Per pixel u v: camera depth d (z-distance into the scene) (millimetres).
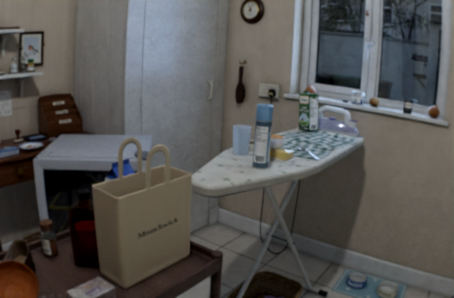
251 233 2711
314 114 1899
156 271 911
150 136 1836
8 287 669
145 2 1924
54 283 811
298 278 2149
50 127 2013
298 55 2361
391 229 2070
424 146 1877
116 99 2006
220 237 2643
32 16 1910
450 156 1786
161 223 897
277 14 2301
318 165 1358
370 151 2089
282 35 2309
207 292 1986
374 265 2151
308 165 1335
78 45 2175
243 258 2371
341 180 2235
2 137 1920
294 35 2270
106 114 2086
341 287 2036
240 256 2395
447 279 1850
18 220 2088
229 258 2364
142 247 857
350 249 2260
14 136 1987
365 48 2085
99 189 809
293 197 2466
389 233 2081
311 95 1874
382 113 1982
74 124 2142
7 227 2024
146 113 2109
